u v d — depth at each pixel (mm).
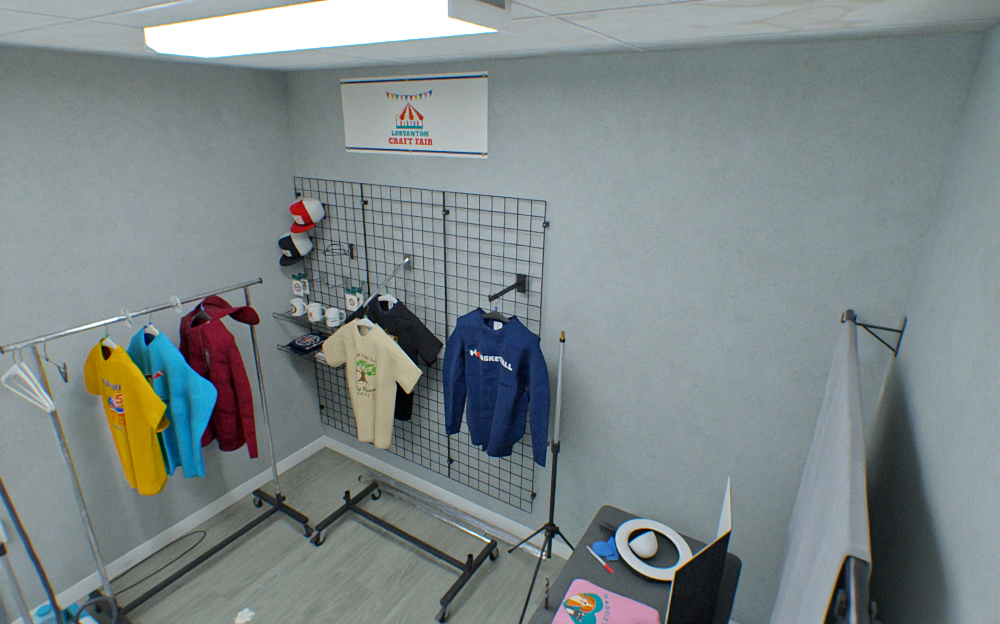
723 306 2211
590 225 2430
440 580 2942
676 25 1526
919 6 1249
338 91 3032
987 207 1176
